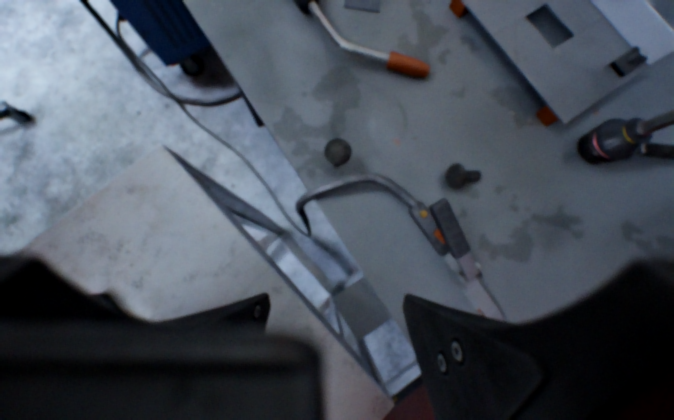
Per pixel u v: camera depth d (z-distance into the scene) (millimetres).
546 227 334
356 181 308
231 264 278
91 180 1162
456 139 349
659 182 352
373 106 351
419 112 353
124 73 1251
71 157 1174
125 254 275
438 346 98
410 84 359
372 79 357
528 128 356
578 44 354
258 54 356
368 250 319
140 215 282
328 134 342
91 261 272
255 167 1205
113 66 1255
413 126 349
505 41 350
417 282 316
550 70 346
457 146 347
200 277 275
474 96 360
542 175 346
